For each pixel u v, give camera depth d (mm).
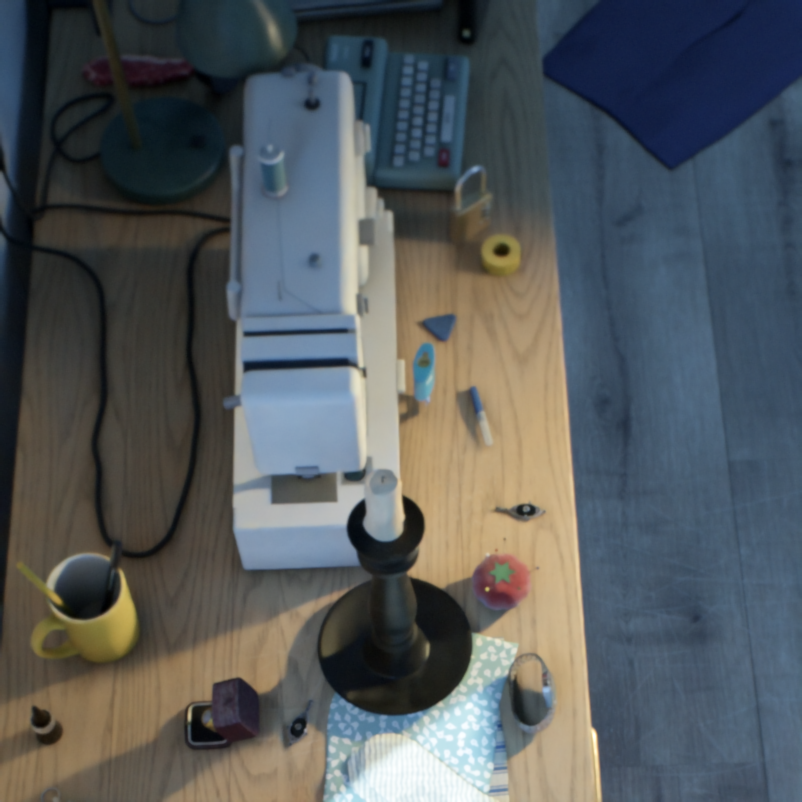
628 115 2751
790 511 2454
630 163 2719
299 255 1373
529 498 1607
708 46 2804
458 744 1506
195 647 1552
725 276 2625
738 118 2745
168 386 1668
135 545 1597
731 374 2552
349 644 1546
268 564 1565
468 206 1688
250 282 1365
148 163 1754
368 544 1321
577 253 2650
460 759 1500
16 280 1809
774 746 2307
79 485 1625
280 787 1495
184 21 1448
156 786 1498
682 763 2301
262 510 1507
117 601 1465
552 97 2778
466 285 1709
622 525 2452
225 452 1636
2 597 1705
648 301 2610
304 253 1374
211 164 1751
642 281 2625
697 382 2548
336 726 1516
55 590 1492
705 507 2461
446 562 1581
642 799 2281
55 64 1841
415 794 1480
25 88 1880
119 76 1662
